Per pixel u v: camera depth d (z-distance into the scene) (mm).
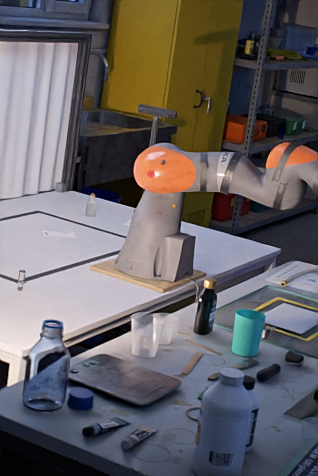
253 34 7741
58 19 5742
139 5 5983
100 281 3346
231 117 7131
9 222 3891
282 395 2278
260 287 3055
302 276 3235
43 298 3103
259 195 3317
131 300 3204
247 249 4012
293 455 1995
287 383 2351
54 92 4395
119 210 4331
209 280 2574
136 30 6009
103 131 5303
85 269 3450
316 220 7917
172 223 3424
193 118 6298
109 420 2008
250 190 3318
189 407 2143
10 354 2714
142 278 3395
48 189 4494
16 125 4206
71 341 2899
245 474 1890
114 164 5333
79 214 4166
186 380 2282
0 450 2016
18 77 4155
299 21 8136
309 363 2496
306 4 8095
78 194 4509
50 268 3405
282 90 8318
